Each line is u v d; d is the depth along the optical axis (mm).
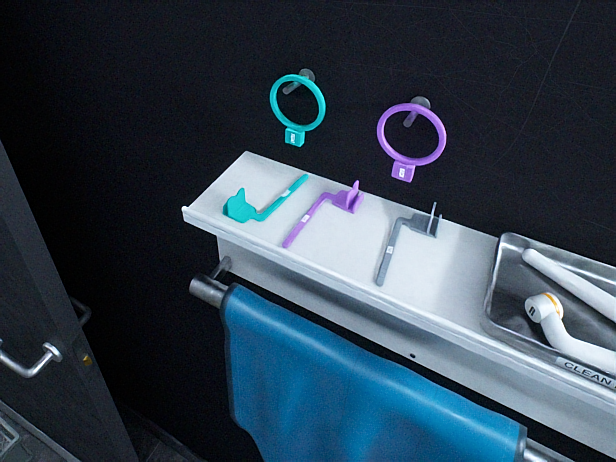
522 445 558
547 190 478
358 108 547
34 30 812
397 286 483
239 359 818
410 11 458
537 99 438
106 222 1054
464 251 520
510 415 681
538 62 421
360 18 488
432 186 549
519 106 450
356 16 490
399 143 542
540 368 404
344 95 548
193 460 1640
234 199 563
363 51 506
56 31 780
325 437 778
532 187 485
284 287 807
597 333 434
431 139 518
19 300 916
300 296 796
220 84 644
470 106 475
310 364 682
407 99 508
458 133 497
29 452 1699
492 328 425
